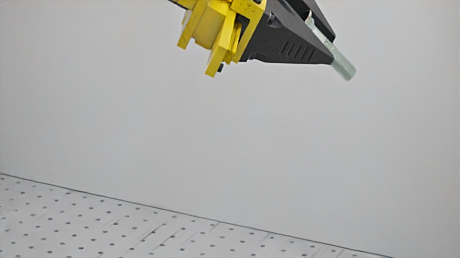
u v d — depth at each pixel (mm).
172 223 1351
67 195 1425
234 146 1325
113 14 1353
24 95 1440
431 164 1225
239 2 720
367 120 1245
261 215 1332
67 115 1418
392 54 1214
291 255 1274
